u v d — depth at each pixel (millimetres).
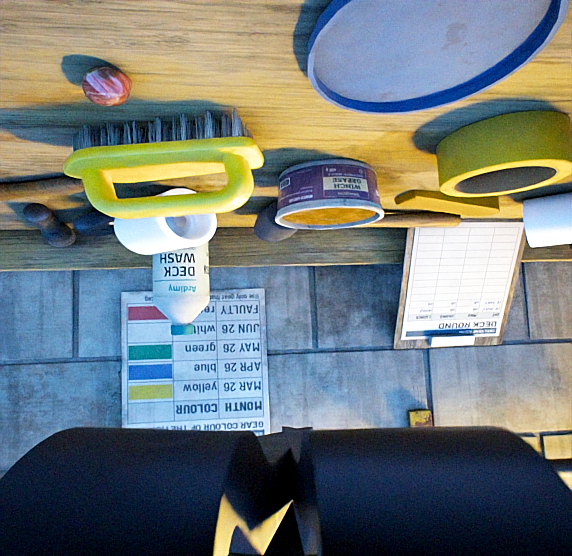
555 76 235
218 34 189
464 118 286
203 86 235
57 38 190
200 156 275
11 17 176
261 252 691
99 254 664
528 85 244
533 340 785
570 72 232
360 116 279
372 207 364
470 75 227
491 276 709
